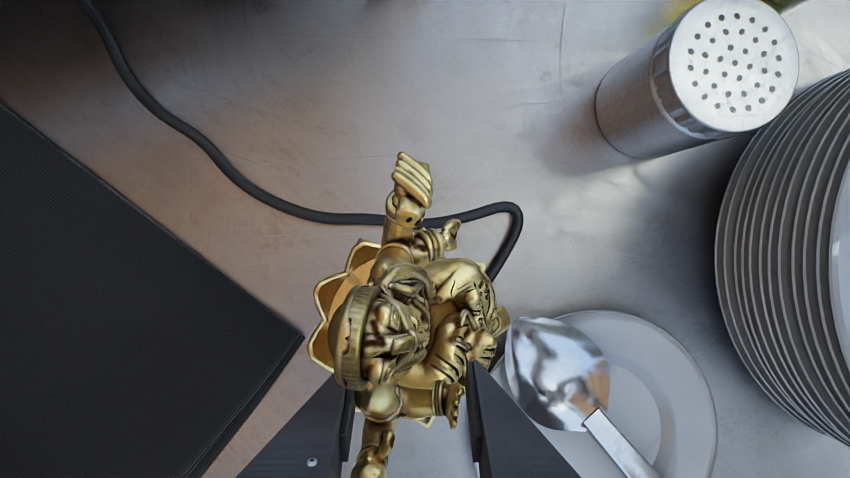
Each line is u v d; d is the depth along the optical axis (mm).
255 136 364
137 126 357
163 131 359
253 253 364
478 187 376
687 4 387
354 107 369
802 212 300
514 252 379
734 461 393
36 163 348
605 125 371
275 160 365
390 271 173
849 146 284
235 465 364
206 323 355
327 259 368
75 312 350
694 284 389
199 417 354
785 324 318
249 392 357
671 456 378
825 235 284
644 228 386
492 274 370
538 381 366
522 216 372
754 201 343
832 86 337
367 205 370
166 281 354
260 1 363
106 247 351
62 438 350
